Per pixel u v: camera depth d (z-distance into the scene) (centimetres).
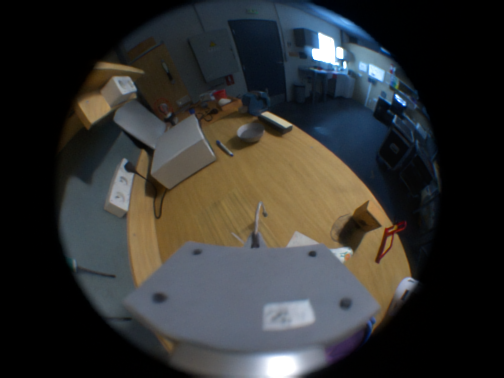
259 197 33.0
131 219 25.5
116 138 28.2
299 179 32.9
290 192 31.6
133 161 38.9
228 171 39.9
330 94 225.4
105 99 7.8
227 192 35.9
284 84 197.6
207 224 31.8
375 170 108.3
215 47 86.4
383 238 16.6
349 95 215.1
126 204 23.6
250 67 144.9
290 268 5.9
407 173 60.9
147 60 36.4
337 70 159.6
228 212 32.3
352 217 23.5
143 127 53.9
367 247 18.2
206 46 79.8
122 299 7.4
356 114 179.1
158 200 41.5
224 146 45.8
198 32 56.9
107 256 11.2
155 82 60.9
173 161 34.0
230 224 30.5
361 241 19.7
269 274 5.6
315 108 206.0
